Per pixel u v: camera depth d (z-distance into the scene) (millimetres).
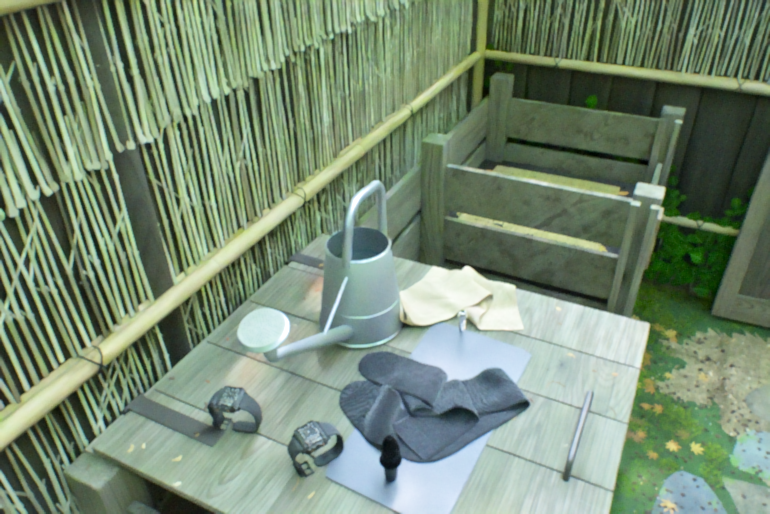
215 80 1111
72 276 936
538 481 811
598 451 849
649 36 2087
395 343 1040
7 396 884
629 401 923
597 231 1712
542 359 1001
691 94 2110
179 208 1118
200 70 1072
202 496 803
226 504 792
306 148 1464
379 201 1078
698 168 2226
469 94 2427
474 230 1897
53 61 821
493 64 2370
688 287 2473
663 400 2018
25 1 738
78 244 943
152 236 1057
